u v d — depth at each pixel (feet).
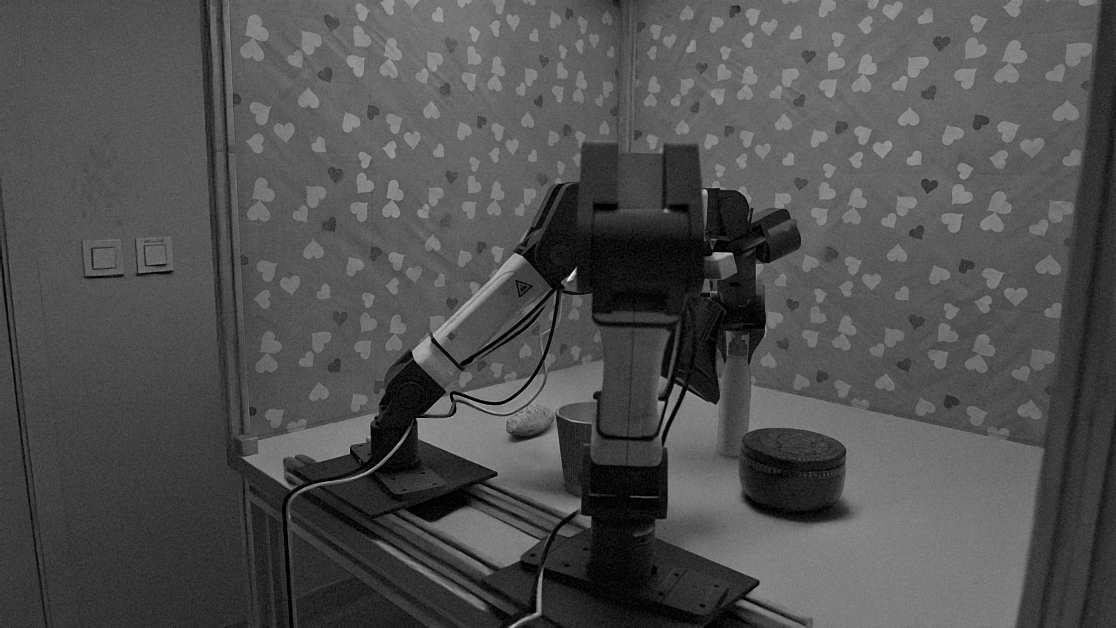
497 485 3.173
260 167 3.772
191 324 5.853
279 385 4.005
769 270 5.056
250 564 3.870
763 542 2.898
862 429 4.300
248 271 3.799
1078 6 3.657
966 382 4.247
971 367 4.219
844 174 4.617
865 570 2.684
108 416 5.497
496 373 5.150
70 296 5.214
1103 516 1.179
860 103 4.496
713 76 5.188
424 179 4.509
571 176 5.430
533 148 5.122
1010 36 3.889
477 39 4.654
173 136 5.569
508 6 4.797
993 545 2.876
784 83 4.826
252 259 3.806
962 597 2.499
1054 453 1.220
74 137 5.099
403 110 4.337
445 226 4.670
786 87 4.819
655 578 2.328
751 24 4.939
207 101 3.514
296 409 4.096
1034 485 3.479
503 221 5.013
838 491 3.104
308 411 4.150
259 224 3.809
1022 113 3.894
